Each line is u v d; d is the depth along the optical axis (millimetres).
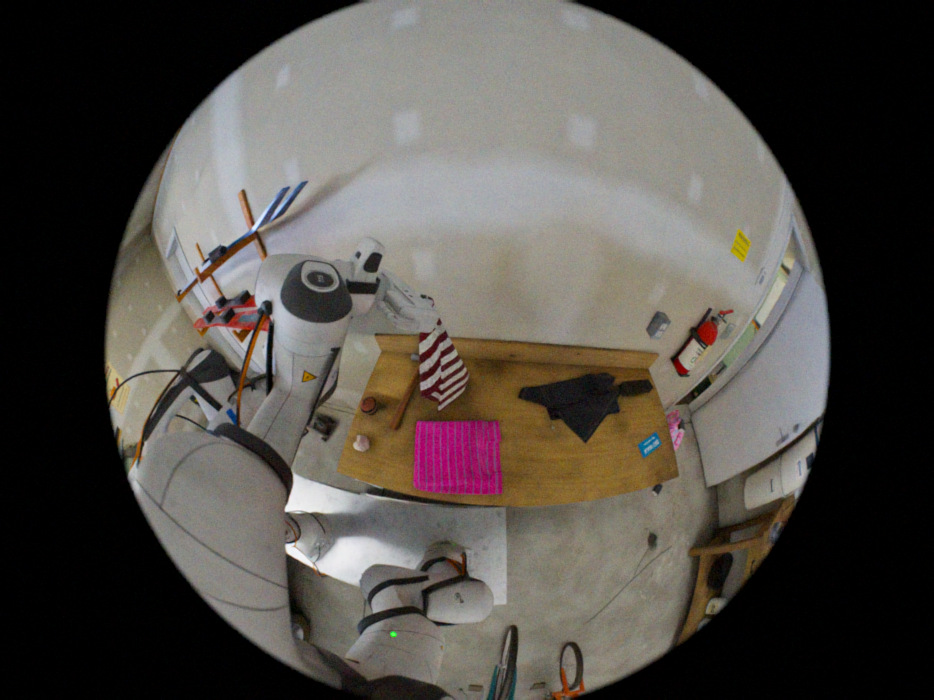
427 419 682
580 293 591
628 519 894
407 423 671
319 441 1399
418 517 547
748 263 233
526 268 561
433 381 548
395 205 449
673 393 971
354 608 490
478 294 651
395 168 369
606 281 539
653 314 583
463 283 626
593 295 587
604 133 227
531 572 780
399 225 494
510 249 524
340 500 555
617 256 469
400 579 196
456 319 742
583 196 372
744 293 326
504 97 215
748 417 520
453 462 576
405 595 160
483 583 218
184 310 875
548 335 747
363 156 334
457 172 379
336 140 281
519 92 198
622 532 838
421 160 356
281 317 149
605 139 239
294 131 214
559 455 577
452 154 343
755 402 469
